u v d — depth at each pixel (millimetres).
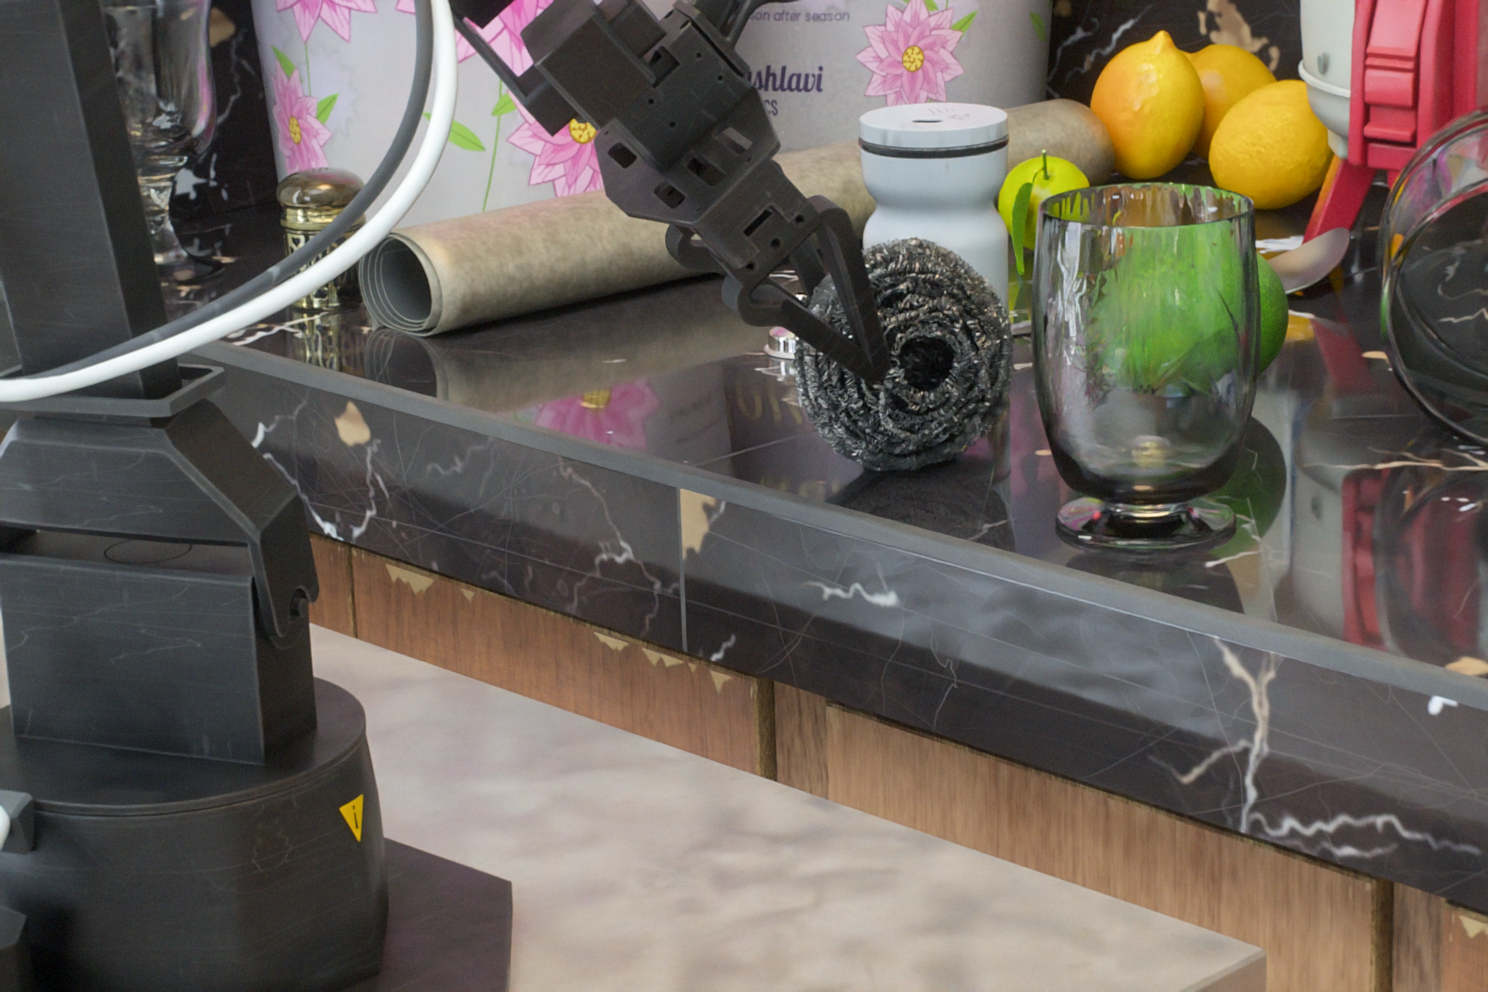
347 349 1534
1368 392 1408
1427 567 1186
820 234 1250
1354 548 1210
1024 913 1104
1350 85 1490
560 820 1194
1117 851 1238
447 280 1532
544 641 1461
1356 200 1594
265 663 1021
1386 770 1106
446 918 1093
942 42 1854
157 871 1001
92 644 1036
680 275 1628
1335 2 1535
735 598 1324
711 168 1305
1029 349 1495
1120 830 1235
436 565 1463
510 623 1476
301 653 1041
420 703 1312
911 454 1318
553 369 1488
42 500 1018
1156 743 1178
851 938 1090
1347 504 1260
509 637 1478
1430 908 1148
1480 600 1151
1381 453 1323
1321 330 1510
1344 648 1111
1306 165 1714
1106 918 1099
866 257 1317
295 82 1693
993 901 1114
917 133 1364
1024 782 1265
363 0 1647
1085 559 1207
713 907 1117
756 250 1205
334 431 1496
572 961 1080
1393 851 1111
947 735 1253
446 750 1263
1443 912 1134
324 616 1579
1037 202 1655
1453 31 1467
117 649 1033
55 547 1045
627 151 1323
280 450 1530
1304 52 1589
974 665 1235
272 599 1009
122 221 974
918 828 1314
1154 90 1790
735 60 1246
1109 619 1181
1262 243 1679
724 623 1332
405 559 1479
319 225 1593
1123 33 1976
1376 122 1488
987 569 1219
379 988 1044
